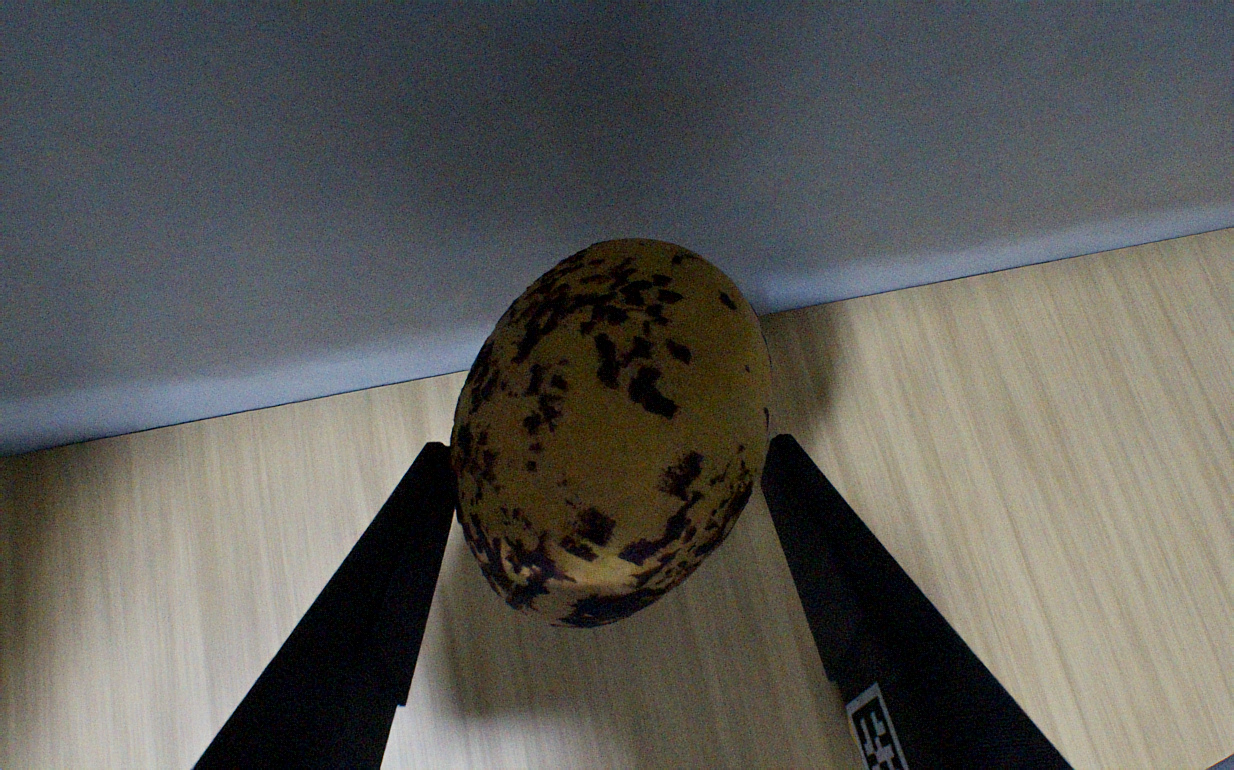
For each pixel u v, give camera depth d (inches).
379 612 2.87
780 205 8.10
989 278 17.12
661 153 5.93
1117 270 18.35
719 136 5.88
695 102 5.21
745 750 12.43
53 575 10.55
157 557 10.97
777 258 10.56
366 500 11.99
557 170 5.77
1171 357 17.96
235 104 3.94
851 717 3.11
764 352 4.25
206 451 11.57
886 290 16.11
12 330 6.25
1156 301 18.40
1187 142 9.77
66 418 9.61
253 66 3.67
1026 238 13.98
